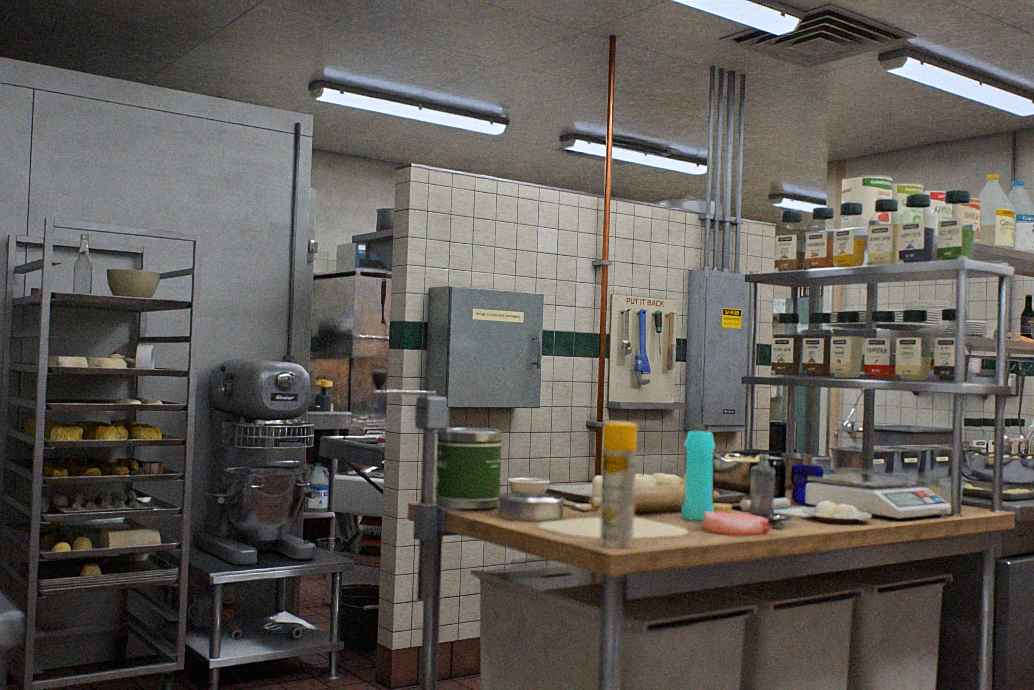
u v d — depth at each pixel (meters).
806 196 8.295
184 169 4.331
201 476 4.376
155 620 4.264
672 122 6.009
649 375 4.692
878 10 4.072
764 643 2.364
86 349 4.103
